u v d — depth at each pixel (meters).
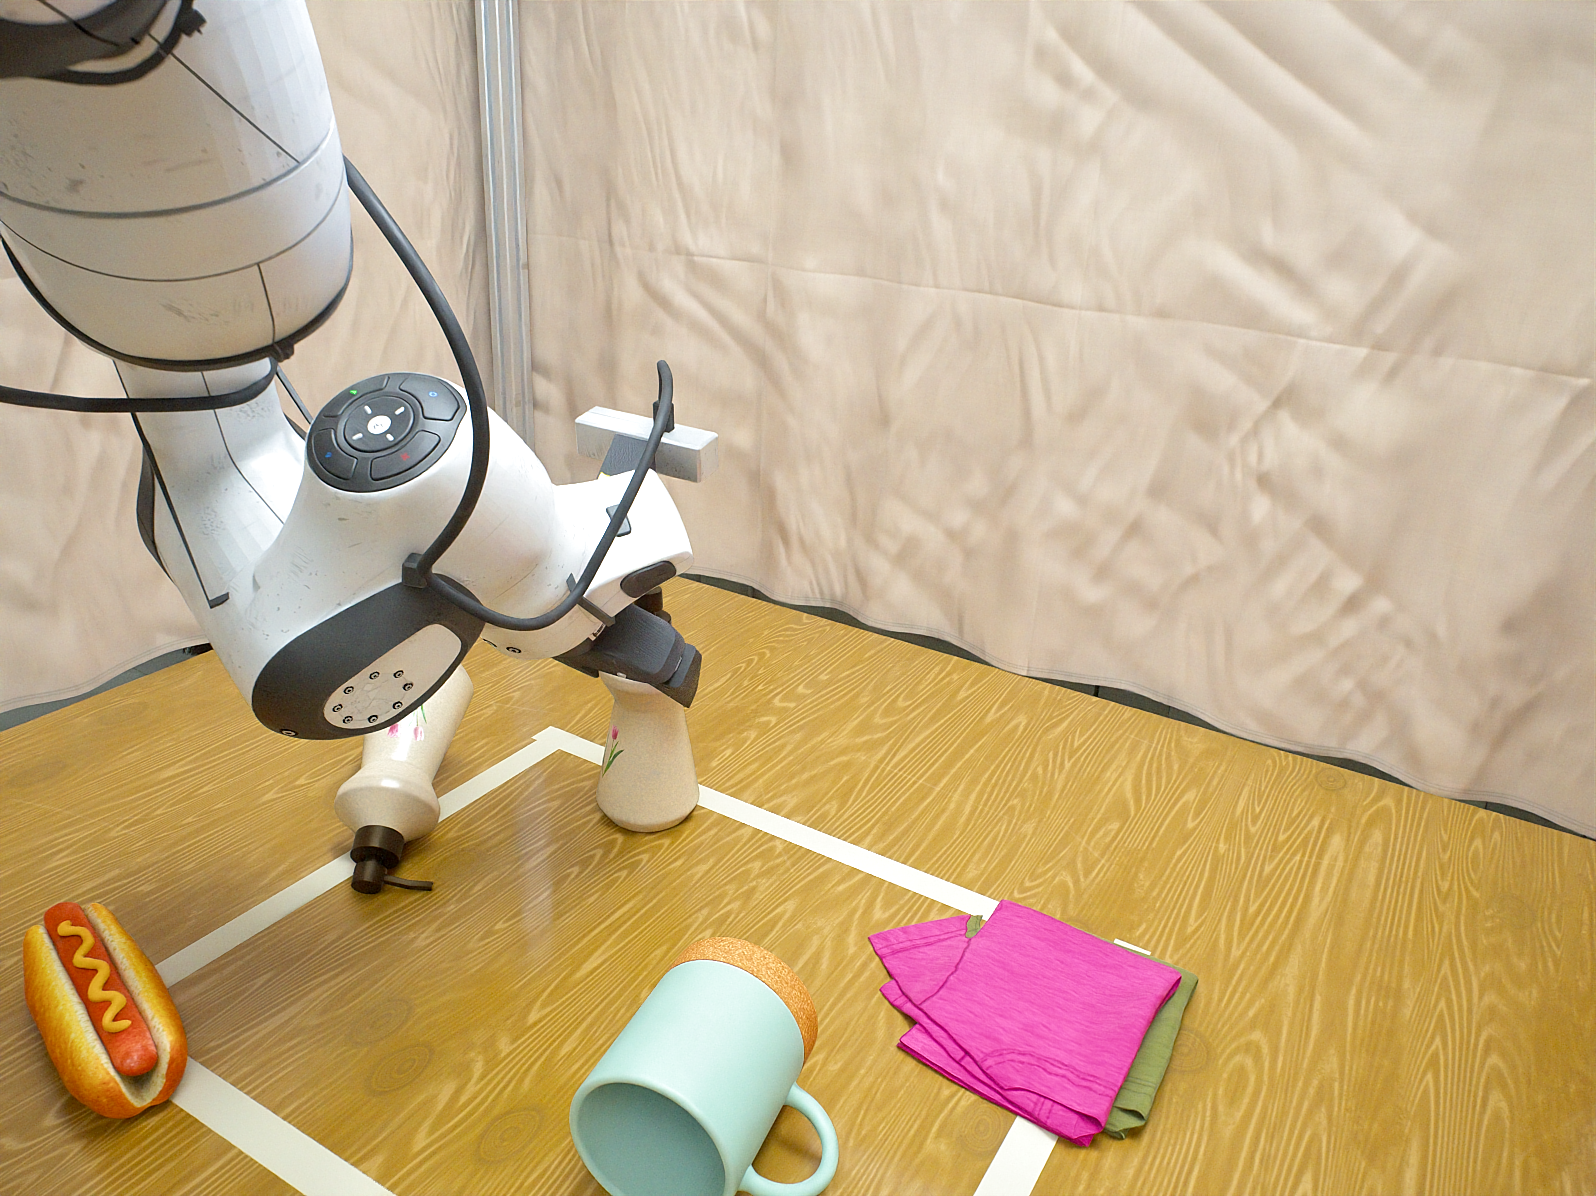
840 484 1.155
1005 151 0.966
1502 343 0.826
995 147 0.969
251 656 0.527
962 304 1.027
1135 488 1.000
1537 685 0.882
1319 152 0.848
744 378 1.171
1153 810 0.889
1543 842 0.875
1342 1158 0.600
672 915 0.749
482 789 0.870
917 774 0.920
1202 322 0.933
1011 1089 0.619
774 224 1.097
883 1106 0.616
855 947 0.730
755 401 1.174
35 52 0.233
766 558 1.218
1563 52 0.759
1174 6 0.861
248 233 0.365
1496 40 0.767
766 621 1.170
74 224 0.346
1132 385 0.967
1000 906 0.743
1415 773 0.937
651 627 0.700
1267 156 0.869
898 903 0.771
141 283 0.361
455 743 0.928
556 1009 0.668
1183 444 0.972
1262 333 0.908
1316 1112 0.627
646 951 0.717
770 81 1.055
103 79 0.303
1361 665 0.943
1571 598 0.852
